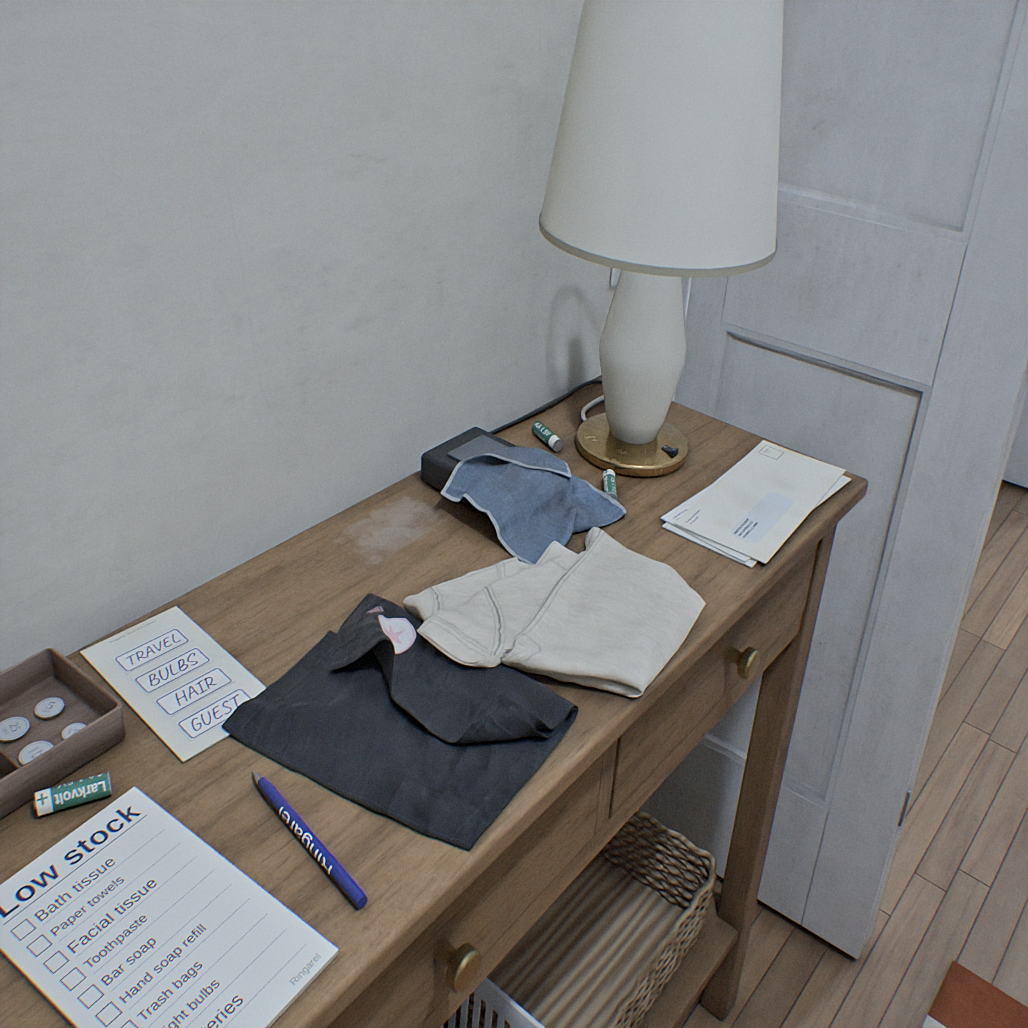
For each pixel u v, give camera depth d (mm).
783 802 1639
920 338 1281
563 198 1041
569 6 1150
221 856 689
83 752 746
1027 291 1193
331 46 907
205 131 834
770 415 1445
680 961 1430
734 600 983
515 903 841
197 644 870
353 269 1012
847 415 1379
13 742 762
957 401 1279
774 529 1084
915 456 1333
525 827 755
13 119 711
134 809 717
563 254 1292
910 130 1220
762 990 1616
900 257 1263
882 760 1508
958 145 1195
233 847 701
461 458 1096
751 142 987
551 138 1199
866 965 1667
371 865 696
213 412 929
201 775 752
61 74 728
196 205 848
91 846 688
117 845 690
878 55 1214
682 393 1504
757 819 1397
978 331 1238
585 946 1438
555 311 1317
